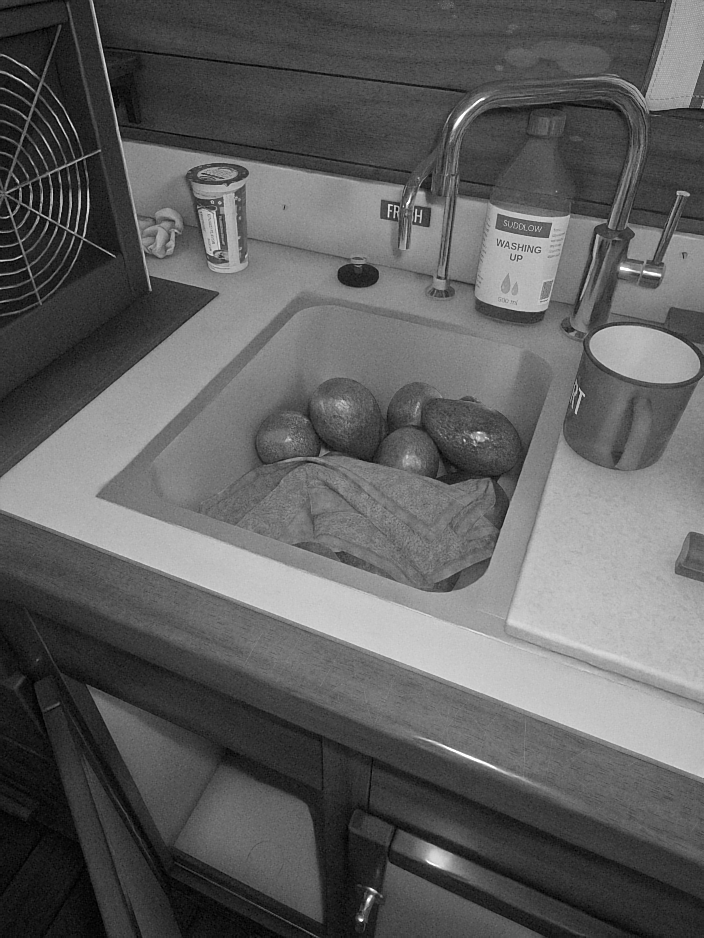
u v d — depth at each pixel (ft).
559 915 1.614
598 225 2.135
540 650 1.393
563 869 1.543
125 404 1.996
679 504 1.644
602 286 2.181
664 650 1.337
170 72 2.594
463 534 1.966
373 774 1.633
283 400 2.521
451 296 2.504
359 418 2.159
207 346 2.240
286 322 2.357
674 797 1.180
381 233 2.614
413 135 2.379
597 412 1.646
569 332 2.318
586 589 1.446
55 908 3.698
